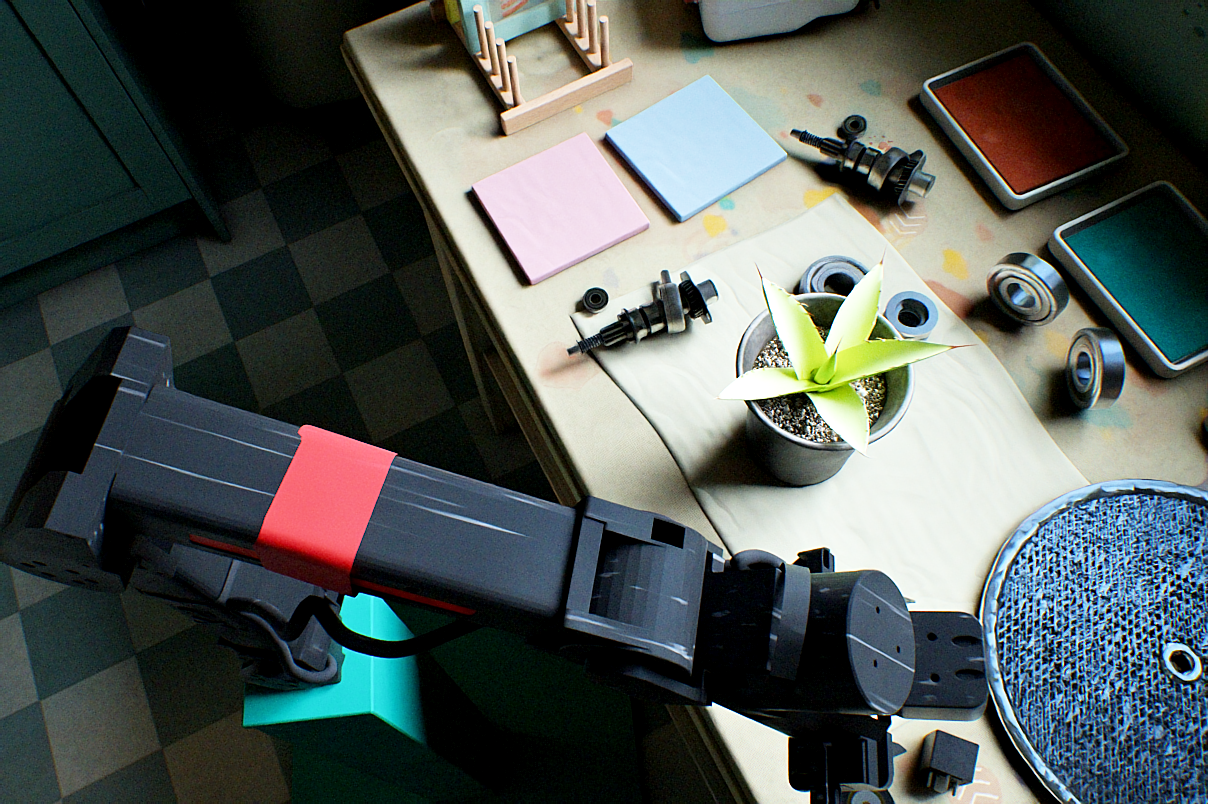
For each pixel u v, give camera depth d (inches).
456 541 15.72
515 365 32.21
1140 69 34.67
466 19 35.65
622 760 58.20
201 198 72.76
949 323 31.47
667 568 16.55
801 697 16.82
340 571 14.92
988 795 25.24
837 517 28.78
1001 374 30.55
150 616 64.31
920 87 35.97
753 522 28.85
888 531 28.50
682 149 34.81
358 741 34.57
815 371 26.30
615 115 36.20
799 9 35.90
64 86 60.75
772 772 25.78
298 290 75.27
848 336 26.36
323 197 79.21
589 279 33.04
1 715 61.94
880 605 16.91
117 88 62.20
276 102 83.08
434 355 72.01
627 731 58.92
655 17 38.32
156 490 14.49
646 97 36.51
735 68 36.90
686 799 57.51
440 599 15.84
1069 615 26.84
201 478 14.76
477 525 15.93
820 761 20.38
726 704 18.68
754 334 26.50
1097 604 26.94
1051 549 27.72
